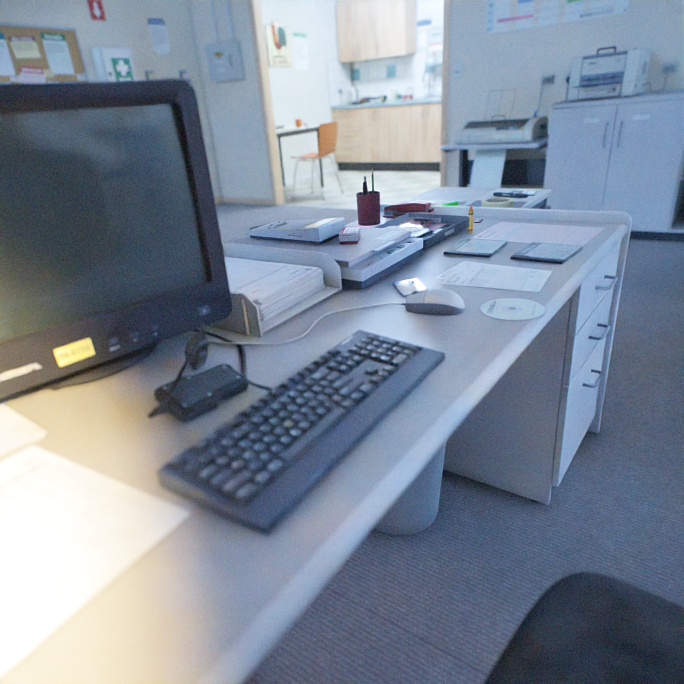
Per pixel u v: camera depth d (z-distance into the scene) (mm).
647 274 3269
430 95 7748
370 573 1418
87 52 5199
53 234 774
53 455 735
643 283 3142
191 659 456
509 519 1555
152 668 453
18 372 782
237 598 506
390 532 1526
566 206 4044
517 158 4628
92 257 817
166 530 588
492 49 4436
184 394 801
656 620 709
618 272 1645
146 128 826
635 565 1391
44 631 491
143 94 798
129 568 549
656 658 665
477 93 4618
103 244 823
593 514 1553
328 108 8132
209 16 5870
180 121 855
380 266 1285
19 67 4765
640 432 1881
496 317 1046
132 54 5548
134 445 746
